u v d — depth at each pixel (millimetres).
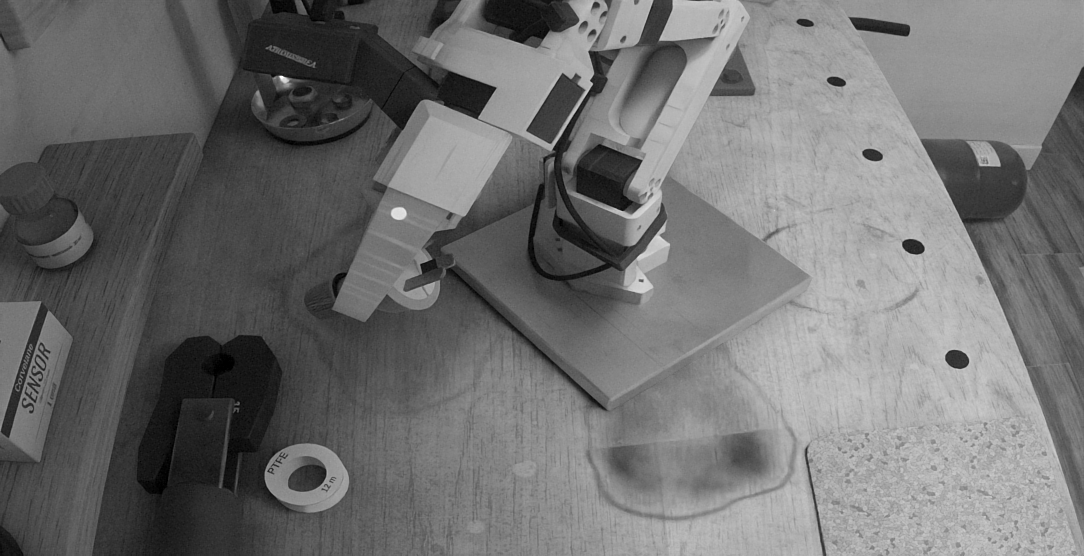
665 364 548
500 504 500
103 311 370
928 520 478
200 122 725
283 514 492
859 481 500
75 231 377
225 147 728
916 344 576
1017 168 1631
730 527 486
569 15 310
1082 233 1754
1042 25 1517
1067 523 468
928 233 650
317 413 543
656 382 555
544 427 537
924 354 570
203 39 721
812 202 674
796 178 693
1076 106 2094
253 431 504
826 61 812
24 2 389
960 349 572
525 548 480
